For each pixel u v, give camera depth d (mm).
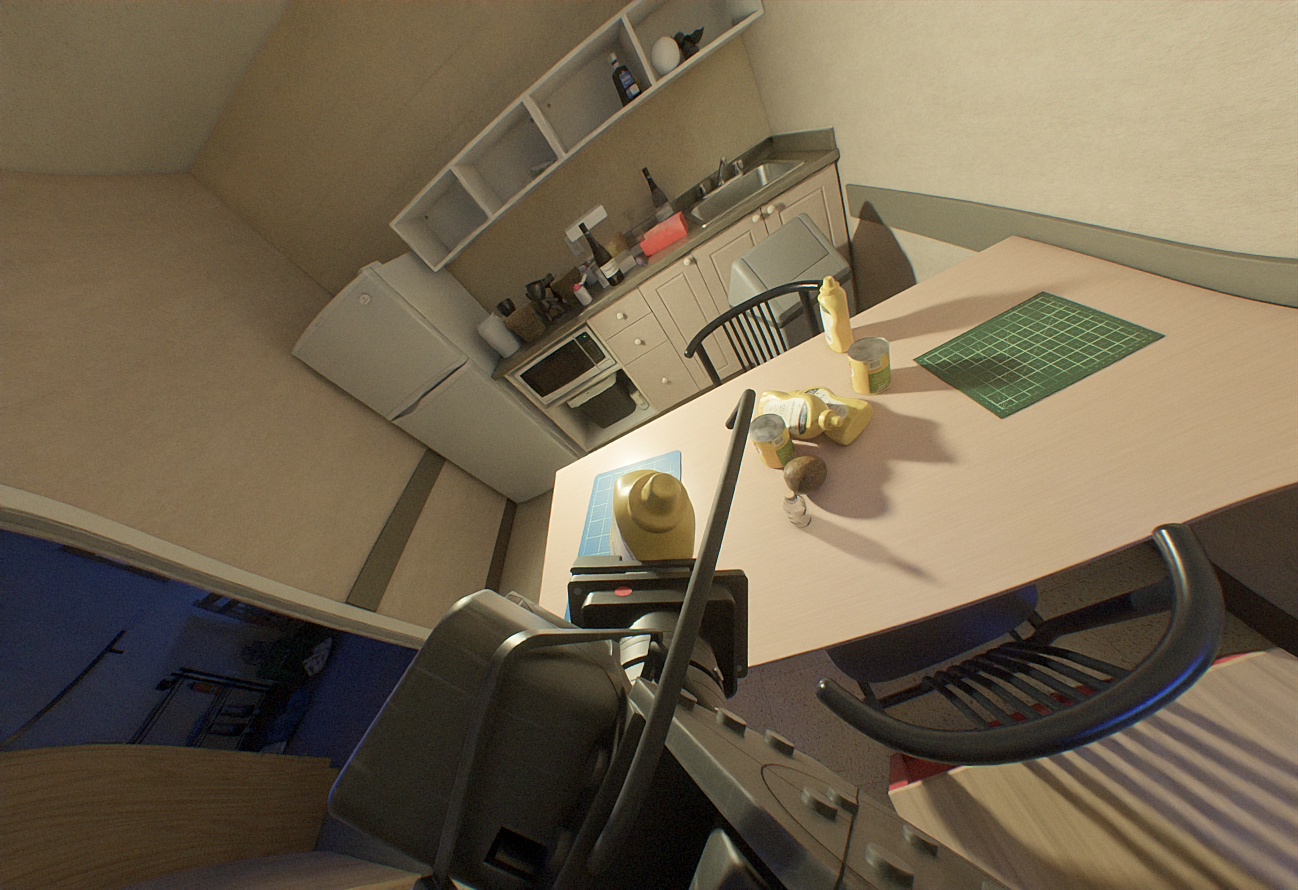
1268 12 325
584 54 1223
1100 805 268
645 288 1543
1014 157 655
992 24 547
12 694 1653
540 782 69
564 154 1379
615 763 65
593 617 188
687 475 826
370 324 1429
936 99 748
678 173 1712
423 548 1738
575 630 89
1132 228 519
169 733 2053
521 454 2082
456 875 60
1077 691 302
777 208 1365
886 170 1047
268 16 1075
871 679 617
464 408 1799
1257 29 332
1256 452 326
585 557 217
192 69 1031
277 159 1424
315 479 1420
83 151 978
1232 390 368
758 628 531
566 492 1051
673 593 175
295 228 1635
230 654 2567
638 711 71
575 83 1412
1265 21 328
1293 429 320
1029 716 310
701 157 1672
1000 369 569
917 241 1091
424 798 63
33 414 766
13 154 876
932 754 307
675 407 2179
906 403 635
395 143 1473
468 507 2130
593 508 930
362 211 1640
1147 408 414
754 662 503
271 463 1291
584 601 175
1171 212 458
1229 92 360
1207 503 328
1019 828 287
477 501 2219
